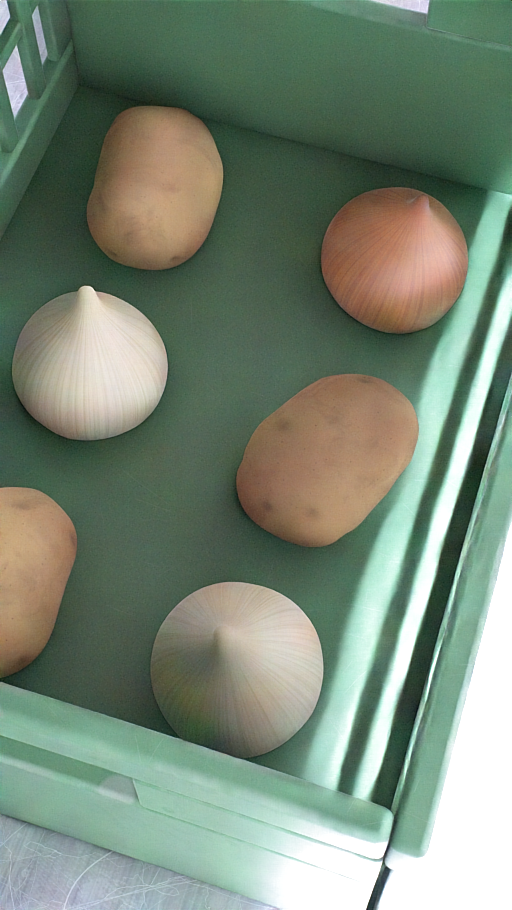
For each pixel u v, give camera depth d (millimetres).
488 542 465
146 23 716
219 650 545
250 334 698
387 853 430
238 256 721
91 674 612
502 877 579
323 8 669
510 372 687
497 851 584
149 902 574
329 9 668
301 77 713
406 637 620
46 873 579
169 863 559
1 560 584
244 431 671
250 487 618
